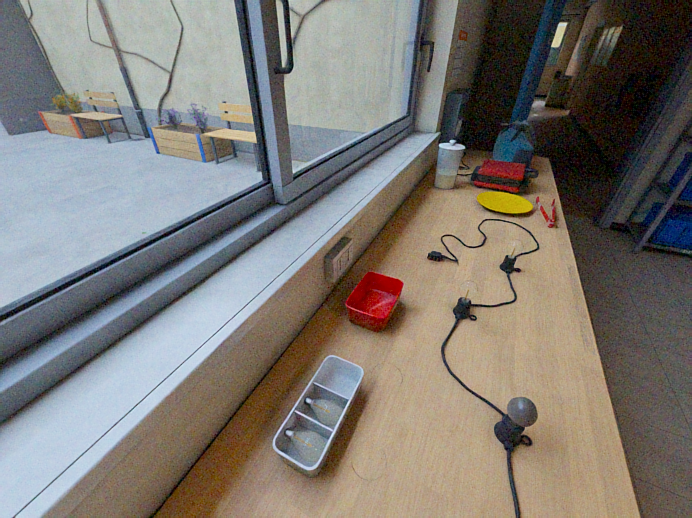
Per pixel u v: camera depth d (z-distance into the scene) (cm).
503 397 58.9
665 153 255.5
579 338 71.2
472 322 75.3
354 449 51.0
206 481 47.2
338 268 77.7
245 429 53.7
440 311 78.4
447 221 120.4
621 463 49.5
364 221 95.6
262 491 46.1
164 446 42.8
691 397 153.9
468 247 104.1
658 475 125.3
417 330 73.0
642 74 427.3
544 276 90.9
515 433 49.6
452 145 140.2
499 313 77.9
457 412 56.4
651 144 255.6
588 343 69.9
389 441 52.1
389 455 50.3
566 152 535.6
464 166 179.1
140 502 41.5
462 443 51.9
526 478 47.7
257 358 59.2
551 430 53.8
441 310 78.7
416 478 47.6
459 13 140.4
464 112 186.1
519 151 160.6
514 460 49.8
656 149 256.7
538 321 75.6
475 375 62.9
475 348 68.6
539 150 546.0
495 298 82.7
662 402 151.6
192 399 45.5
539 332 72.6
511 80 275.9
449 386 60.8
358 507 44.5
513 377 62.5
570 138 624.5
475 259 98.3
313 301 76.2
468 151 206.6
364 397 58.8
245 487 46.5
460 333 72.3
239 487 46.5
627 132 433.3
